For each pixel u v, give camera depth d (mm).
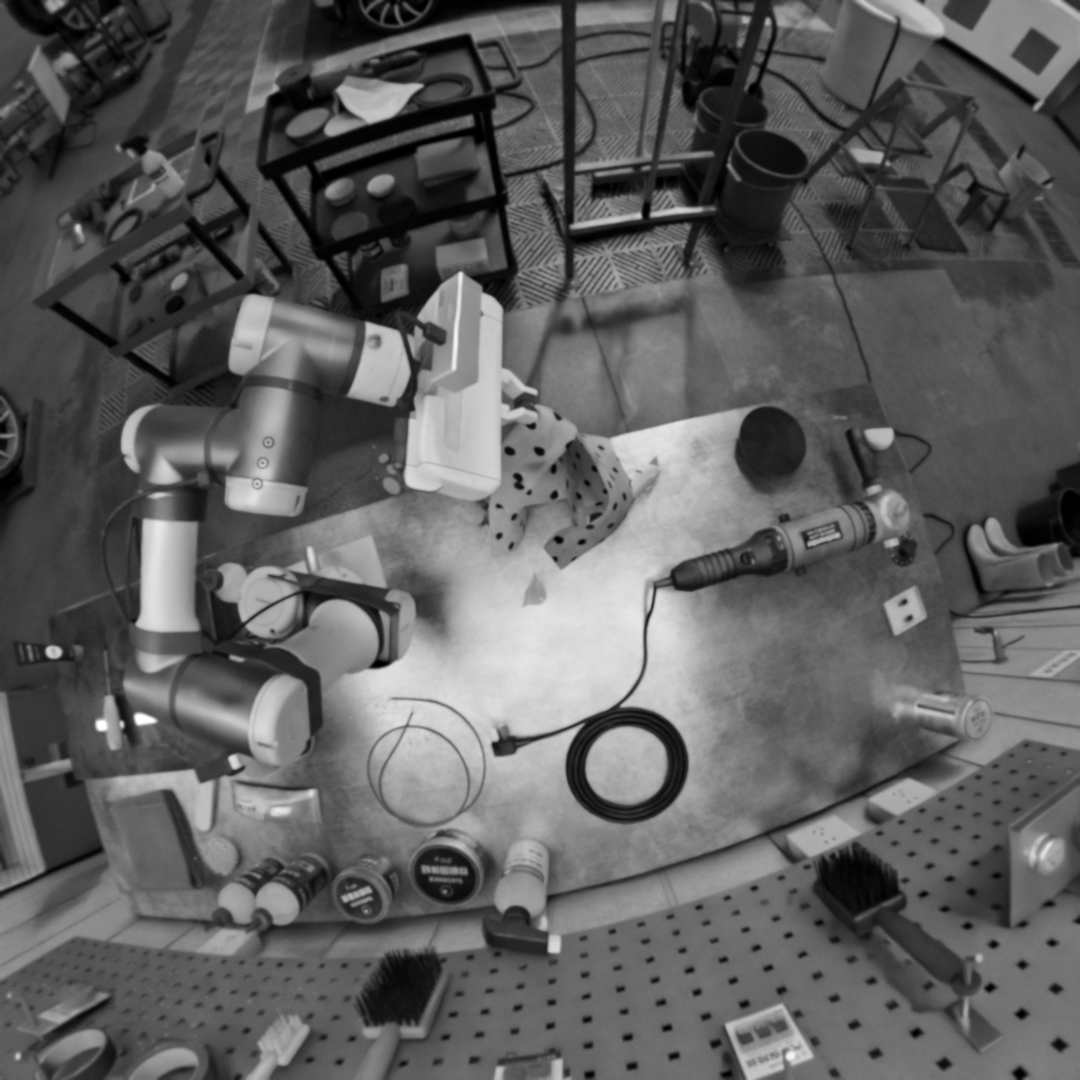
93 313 1916
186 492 328
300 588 559
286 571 562
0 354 1922
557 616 750
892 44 1490
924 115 2110
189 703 314
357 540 760
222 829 692
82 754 665
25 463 1702
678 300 1824
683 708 726
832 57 1897
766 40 2206
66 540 1708
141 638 318
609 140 2005
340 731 724
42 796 934
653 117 2060
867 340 1799
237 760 492
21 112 2562
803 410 799
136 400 1809
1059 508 1404
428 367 368
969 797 492
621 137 1993
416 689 734
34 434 1768
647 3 2280
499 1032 355
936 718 649
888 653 731
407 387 1777
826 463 784
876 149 1454
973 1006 210
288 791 687
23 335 1932
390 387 364
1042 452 1720
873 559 757
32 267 2036
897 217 1961
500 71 2117
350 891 602
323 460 1737
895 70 1715
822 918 407
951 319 1825
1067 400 1766
